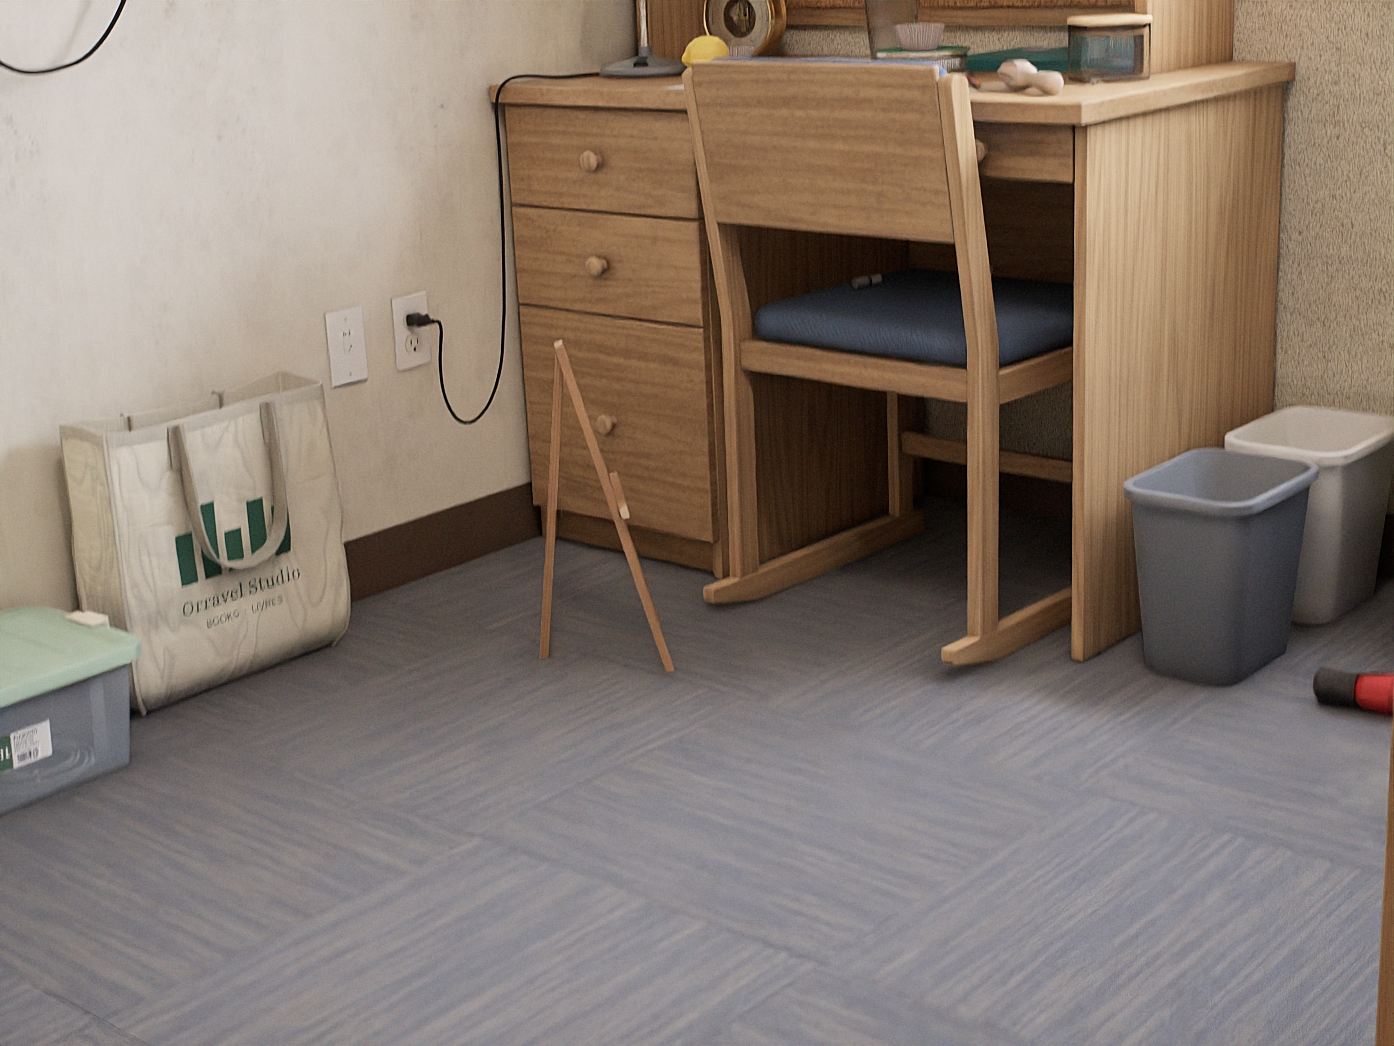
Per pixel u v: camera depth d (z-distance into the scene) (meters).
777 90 2.714
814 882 2.203
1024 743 2.536
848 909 2.141
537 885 2.225
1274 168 2.993
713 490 3.145
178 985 2.050
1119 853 2.237
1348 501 2.840
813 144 2.710
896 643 2.895
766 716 2.657
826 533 3.384
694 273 3.048
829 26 3.500
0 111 2.604
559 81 3.213
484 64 3.214
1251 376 3.042
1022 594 3.073
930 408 3.559
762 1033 1.914
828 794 2.417
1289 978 1.968
